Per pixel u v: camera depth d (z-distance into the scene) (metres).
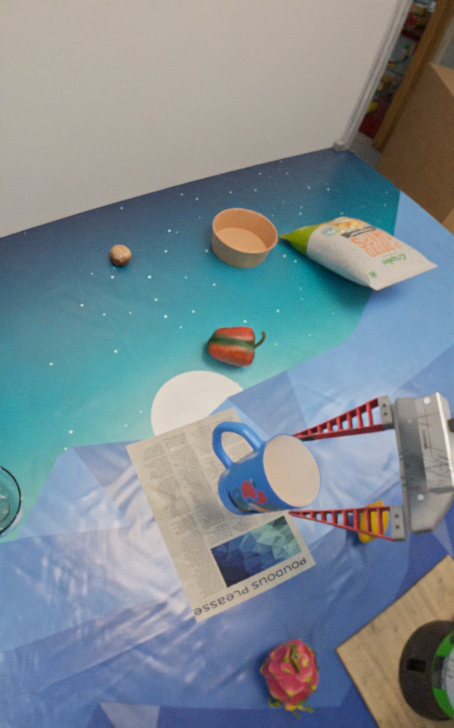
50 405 0.734
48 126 0.797
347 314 0.838
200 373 0.765
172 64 0.787
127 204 1.039
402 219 1.022
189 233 0.977
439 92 1.458
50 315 0.845
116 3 0.644
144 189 1.049
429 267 0.757
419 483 0.345
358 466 0.654
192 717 0.460
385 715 0.427
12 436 0.702
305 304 0.854
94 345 0.803
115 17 0.665
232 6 0.721
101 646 0.519
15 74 0.683
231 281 0.891
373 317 0.832
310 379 0.752
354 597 0.536
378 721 0.423
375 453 0.665
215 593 0.555
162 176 1.037
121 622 0.538
